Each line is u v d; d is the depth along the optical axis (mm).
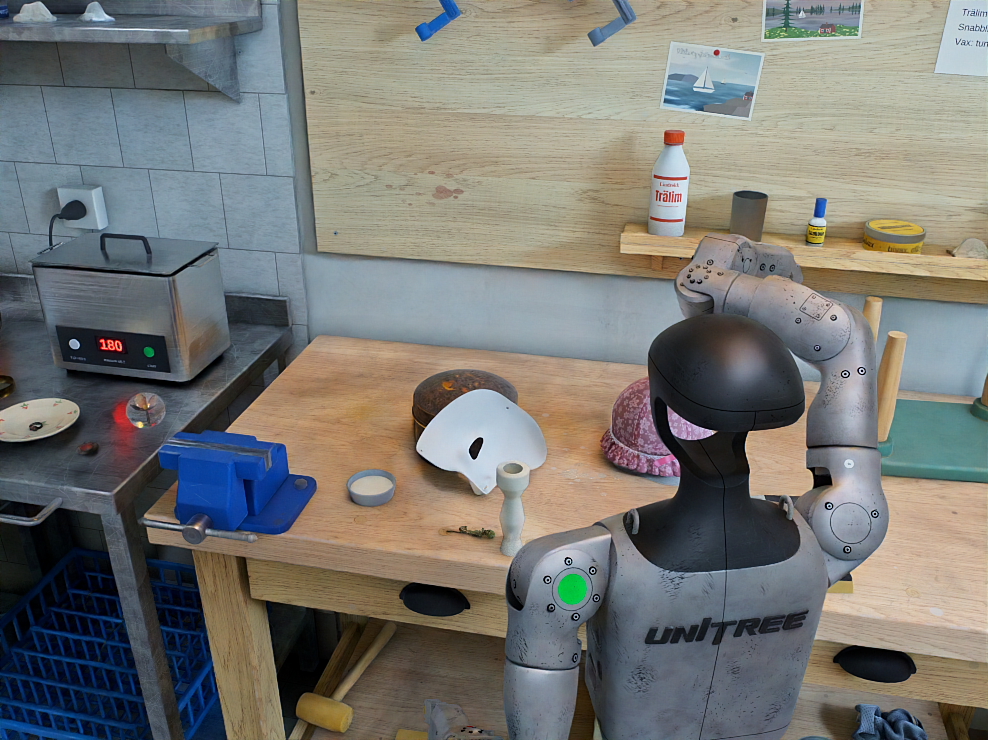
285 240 1699
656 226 1456
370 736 1662
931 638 1044
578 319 1656
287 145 1615
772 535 763
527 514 1230
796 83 1386
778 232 1492
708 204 1496
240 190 1673
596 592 761
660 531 768
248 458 1120
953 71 1331
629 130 1470
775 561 756
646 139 1471
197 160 1665
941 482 1309
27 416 1404
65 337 1518
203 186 1685
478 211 1585
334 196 1630
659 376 737
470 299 1684
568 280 1627
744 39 1374
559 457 1366
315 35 1508
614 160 1497
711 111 1429
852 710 1725
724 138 1444
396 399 1533
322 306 1757
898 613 1051
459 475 1318
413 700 1742
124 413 1438
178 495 1126
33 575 2188
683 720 814
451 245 1624
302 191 1659
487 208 1579
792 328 860
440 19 1408
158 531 1228
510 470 1119
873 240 1386
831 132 1406
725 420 677
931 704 1738
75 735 1587
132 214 1744
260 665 1405
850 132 1400
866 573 1119
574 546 767
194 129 1639
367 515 1225
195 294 1503
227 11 1517
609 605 763
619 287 1612
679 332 732
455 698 1748
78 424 1405
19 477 1265
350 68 1521
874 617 1048
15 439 1315
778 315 869
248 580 1333
